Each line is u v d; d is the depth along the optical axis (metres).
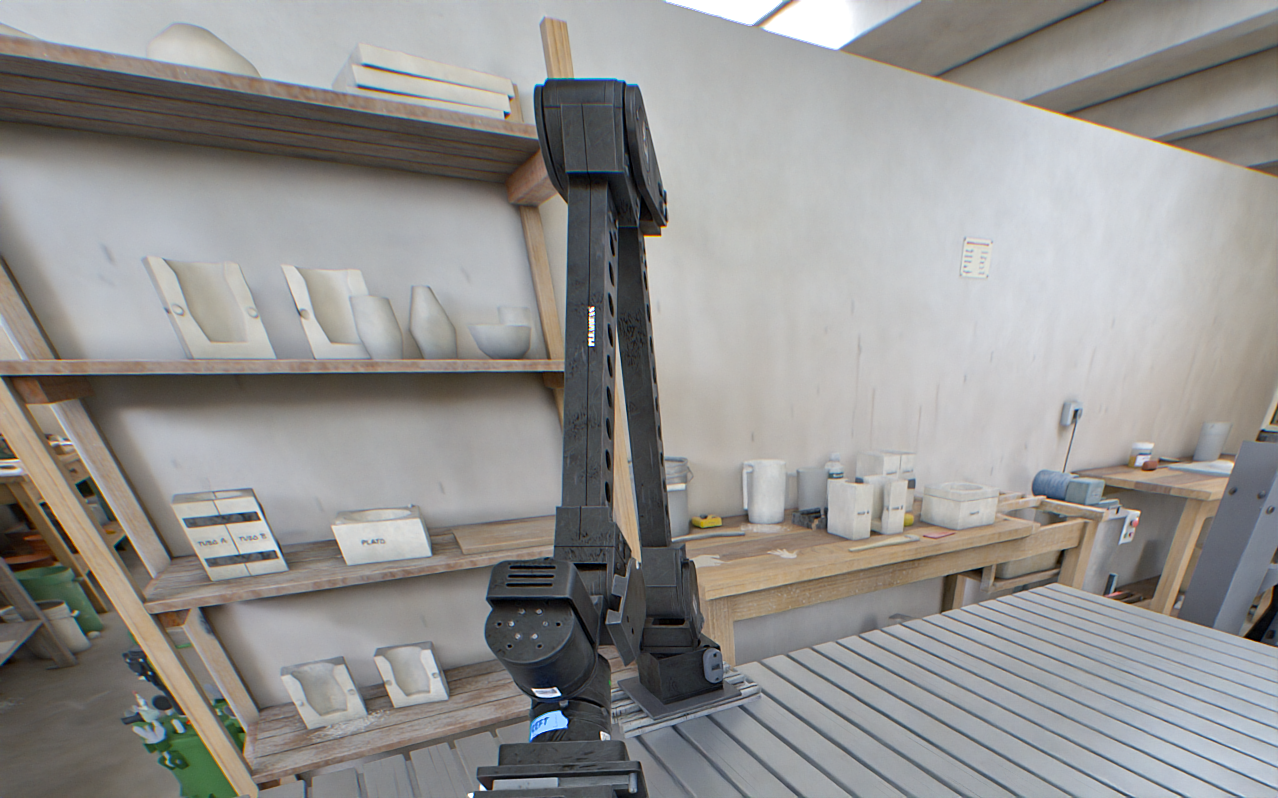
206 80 0.929
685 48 1.512
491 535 1.554
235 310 1.192
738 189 1.713
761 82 1.626
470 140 1.159
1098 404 2.920
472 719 1.625
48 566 3.780
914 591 2.848
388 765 0.769
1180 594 3.535
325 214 1.323
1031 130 2.094
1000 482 2.814
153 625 1.187
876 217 1.952
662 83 1.520
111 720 2.699
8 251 1.135
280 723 1.606
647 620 0.829
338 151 1.227
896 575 1.883
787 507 2.276
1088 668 1.013
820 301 1.983
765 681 0.971
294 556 1.448
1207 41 2.370
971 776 0.750
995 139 2.041
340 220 1.339
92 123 1.077
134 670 1.778
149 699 2.866
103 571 1.116
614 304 0.520
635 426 0.679
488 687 1.793
